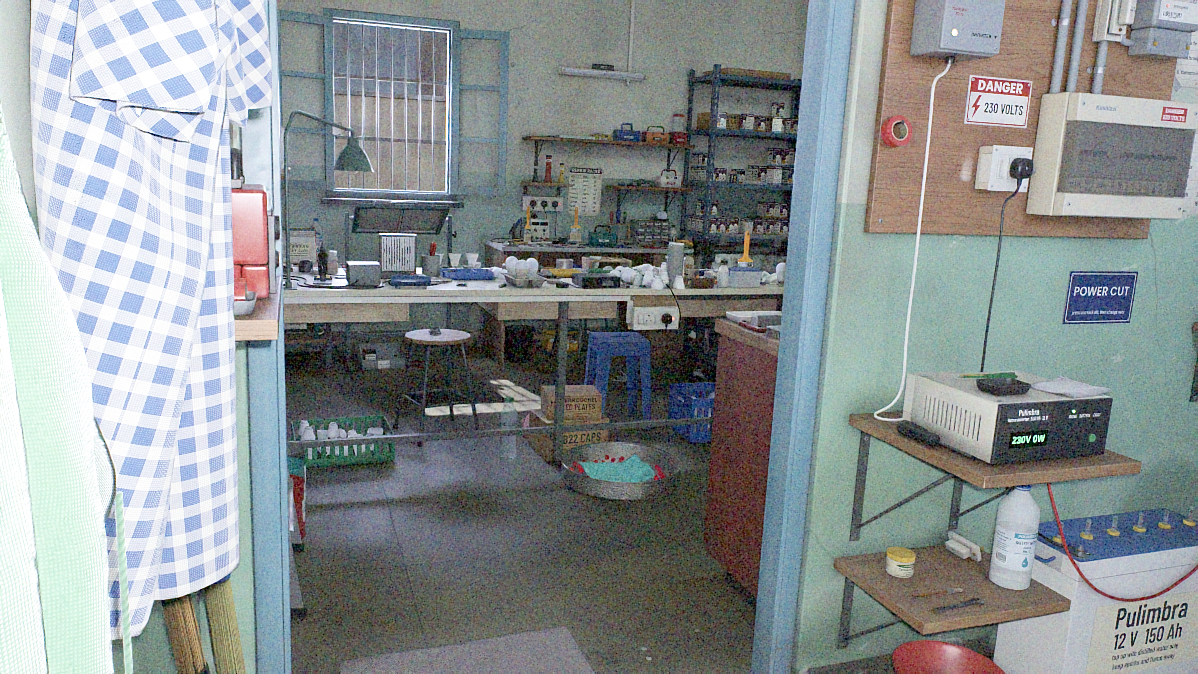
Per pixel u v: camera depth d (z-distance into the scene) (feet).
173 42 1.813
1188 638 6.623
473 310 19.311
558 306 11.637
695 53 19.876
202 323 2.209
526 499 10.659
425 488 10.872
